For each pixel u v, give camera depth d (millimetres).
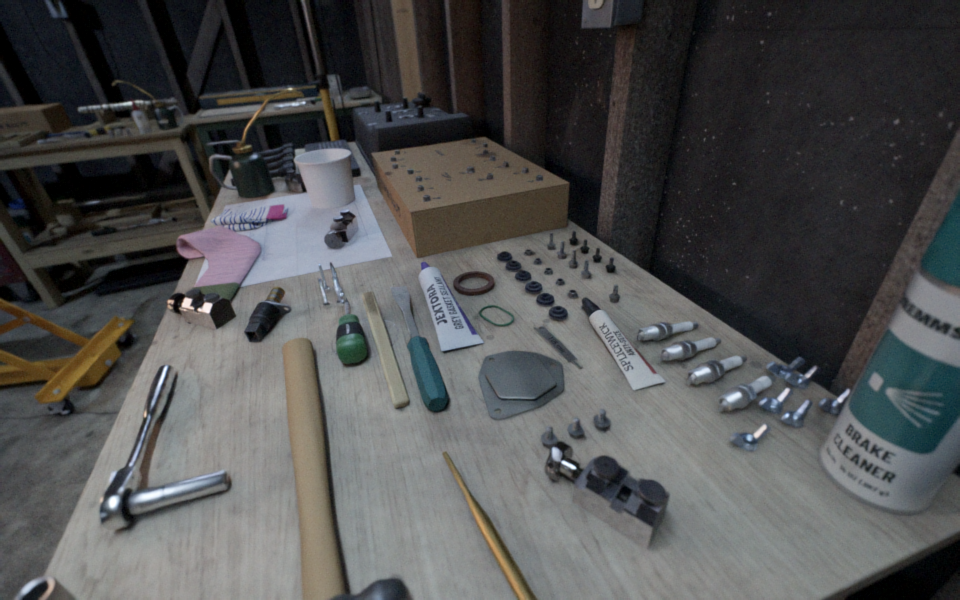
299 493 339
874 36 418
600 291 592
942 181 327
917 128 403
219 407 452
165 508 359
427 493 354
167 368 484
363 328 554
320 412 415
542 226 760
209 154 2163
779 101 512
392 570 306
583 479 332
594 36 796
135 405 463
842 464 332
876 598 540
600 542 314
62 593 255
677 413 407
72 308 2265
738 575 291
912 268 356
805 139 495
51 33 2581
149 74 2805
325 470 360
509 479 360
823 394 417
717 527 318
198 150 2463
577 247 707
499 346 506
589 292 591
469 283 632
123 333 1874
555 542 315
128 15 2646
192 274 712
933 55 383
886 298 377
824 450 352
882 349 295
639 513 300
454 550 315
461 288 608
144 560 324
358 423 421
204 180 3158
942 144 390
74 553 332
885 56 414
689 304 553
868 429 308
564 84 919
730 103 570
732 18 547
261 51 2929
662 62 610
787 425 389
